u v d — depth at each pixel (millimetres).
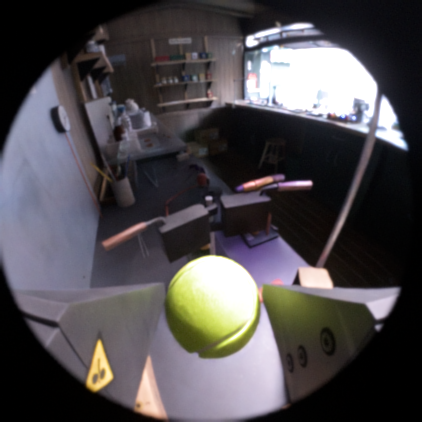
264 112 2652
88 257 571
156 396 282
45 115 472
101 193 910
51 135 499
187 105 3170
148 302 89
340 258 1439
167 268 556
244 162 3206
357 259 1409
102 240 677
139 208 835
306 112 2011
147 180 1068
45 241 363
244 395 295
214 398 296
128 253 616
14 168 300
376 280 1224
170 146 1380
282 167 2934
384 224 1388
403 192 1167
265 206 384
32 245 314
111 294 58
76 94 1007
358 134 1397
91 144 1160
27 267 280
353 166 1549
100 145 1215
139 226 301
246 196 393
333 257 1456
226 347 95
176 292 110
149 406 249
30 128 379
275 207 2082
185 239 357
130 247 638
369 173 1422
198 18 2534
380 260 1360
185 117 3354
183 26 2543
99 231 722
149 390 273
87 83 1362
